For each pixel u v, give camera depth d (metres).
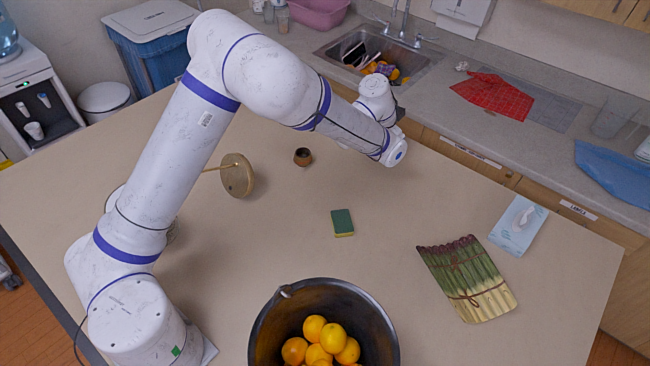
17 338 1.867
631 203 1.339
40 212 1.290
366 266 1.177
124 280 0.824
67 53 2.159
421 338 1.034
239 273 1.153
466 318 1.028
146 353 0.766
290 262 1.181
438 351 1.012
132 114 1.649
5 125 1.790
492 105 1.714
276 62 0.647
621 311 1.719
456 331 1.048
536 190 1.523
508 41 1.838
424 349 1.015
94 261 0.831
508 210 1.270
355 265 1.179
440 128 1.618
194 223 1.272
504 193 1.388
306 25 2.181
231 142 1.542
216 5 2.743
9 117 1.849
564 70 1.738
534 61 1.793
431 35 2.068
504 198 1.372
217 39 0.710
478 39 1.917
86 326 1.038
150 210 0.810
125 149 1.503
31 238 1.221
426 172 1.451
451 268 1.163
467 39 1.948
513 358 1.004
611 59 1.604
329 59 1.947
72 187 1.367
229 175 1.322
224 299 1.097
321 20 2.082
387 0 2.146
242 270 1.160
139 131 1.576
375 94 1.186
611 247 1.241
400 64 2.117
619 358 1.859
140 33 2.024
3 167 1.856
